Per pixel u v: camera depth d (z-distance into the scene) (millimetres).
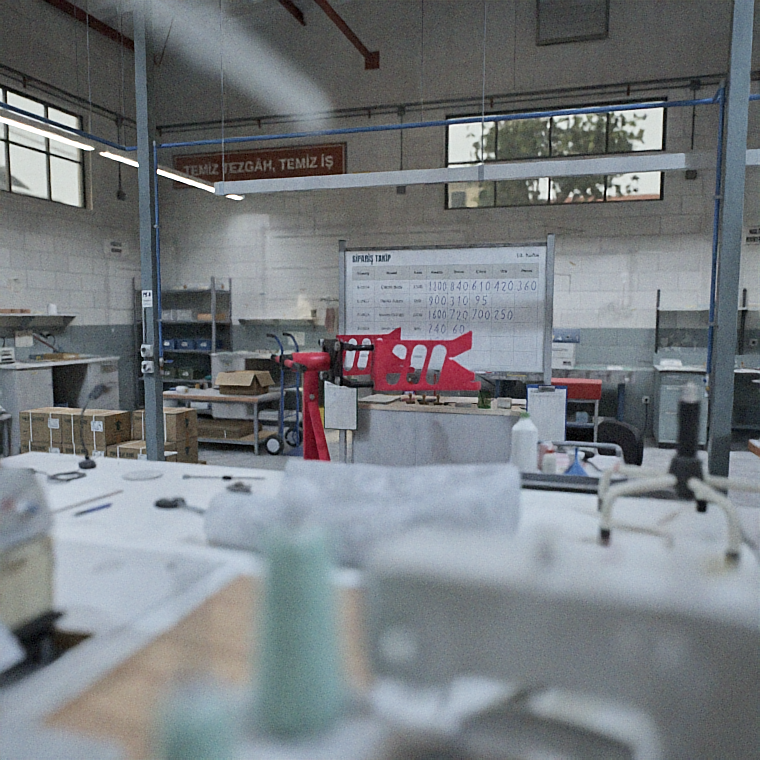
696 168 3188
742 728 502
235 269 8783
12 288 6975
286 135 3891
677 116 7099
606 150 7414
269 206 8563
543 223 7596
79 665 1033
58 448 5086
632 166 3253
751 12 2925
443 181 3528
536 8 7358
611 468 1850
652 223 7263
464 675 572
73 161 7856
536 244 3852
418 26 7809
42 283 7359
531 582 548
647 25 7106
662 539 1664
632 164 3253
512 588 551
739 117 2974
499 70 7582
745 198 6979
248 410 8219
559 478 2340
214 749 392
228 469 2404
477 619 562
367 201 8174
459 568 571
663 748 523
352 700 588
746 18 2932
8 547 1072
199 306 8990
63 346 7680
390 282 4131
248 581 1358
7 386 6337
